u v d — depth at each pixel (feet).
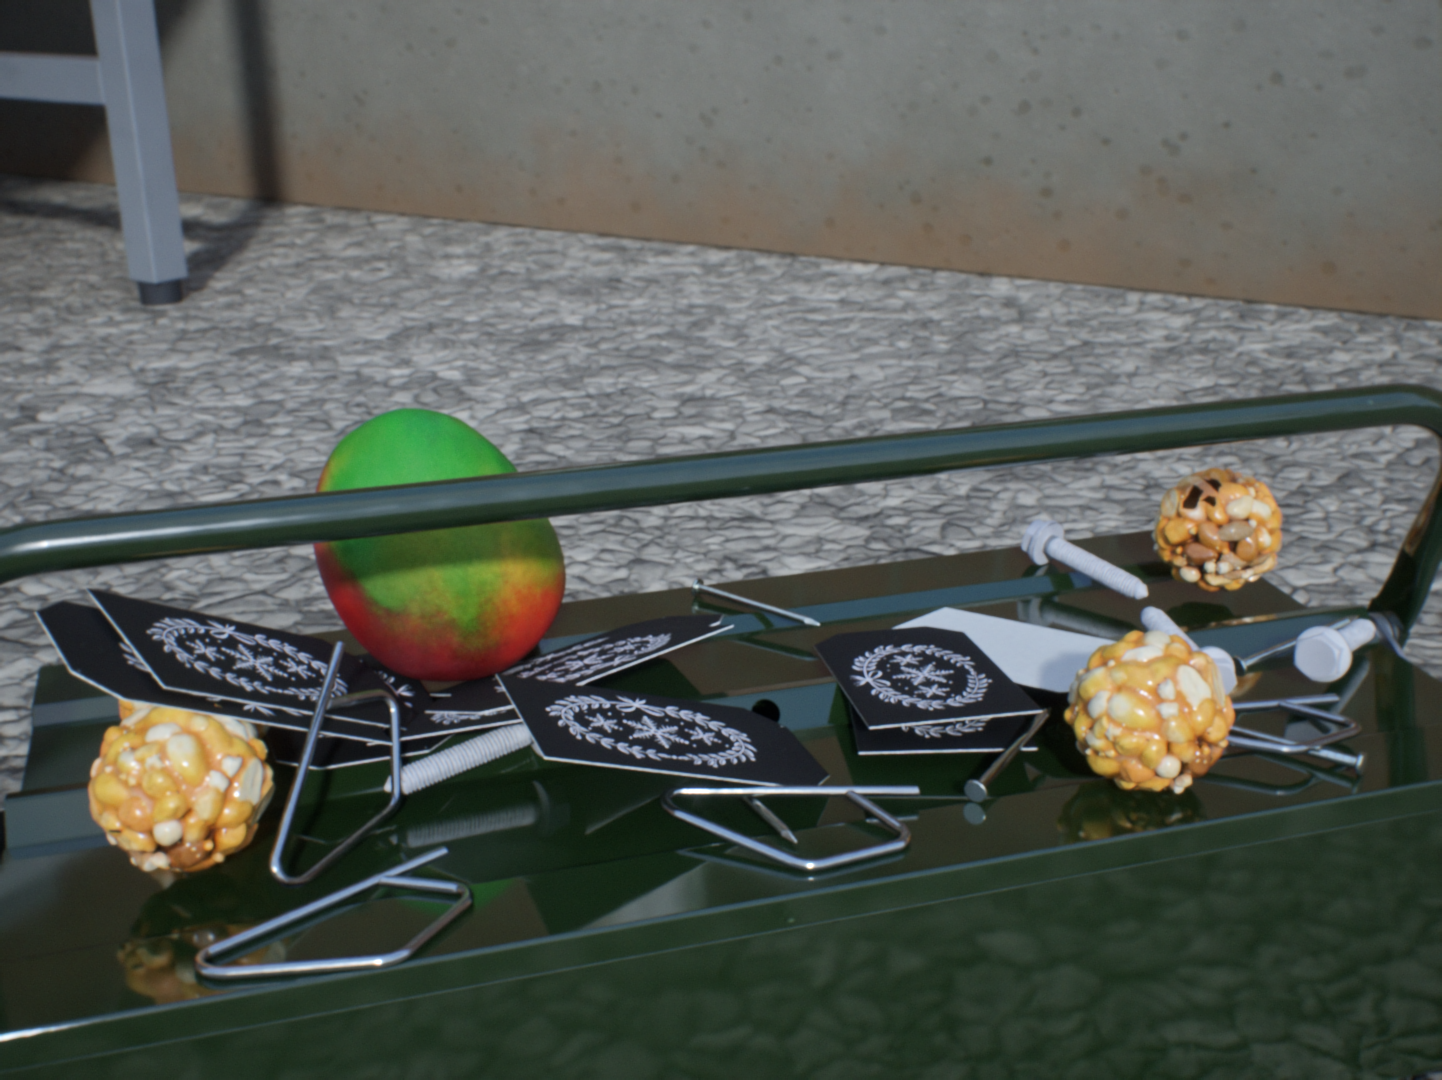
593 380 4.172
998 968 1.422
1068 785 1.488
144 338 4.666
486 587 1.598
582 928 1.289
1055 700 1.676
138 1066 1.218
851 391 4.042
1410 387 1.596
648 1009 1.332
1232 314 4.766
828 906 1.341
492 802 1.497
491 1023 1.293
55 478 3.482
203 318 4.896
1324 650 1.649
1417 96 4.494
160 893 1.365
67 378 4.260
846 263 5.551
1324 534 3.067
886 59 5.287
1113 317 4.751
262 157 6.914
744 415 3.858
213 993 1.216
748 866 1.369
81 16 7.243
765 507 3.250
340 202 6.754
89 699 1.687
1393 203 4.610
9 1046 1.177
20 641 2.684
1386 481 3.348
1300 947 1.517
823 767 1.552
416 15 6.249
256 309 5.002
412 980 1.253
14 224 6.517
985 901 1.393
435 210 6.494
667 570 2.940
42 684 1.717
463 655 1.632
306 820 1.471
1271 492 3.294
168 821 1.297
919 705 1.567
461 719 1.502
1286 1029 1.547
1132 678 1.416
